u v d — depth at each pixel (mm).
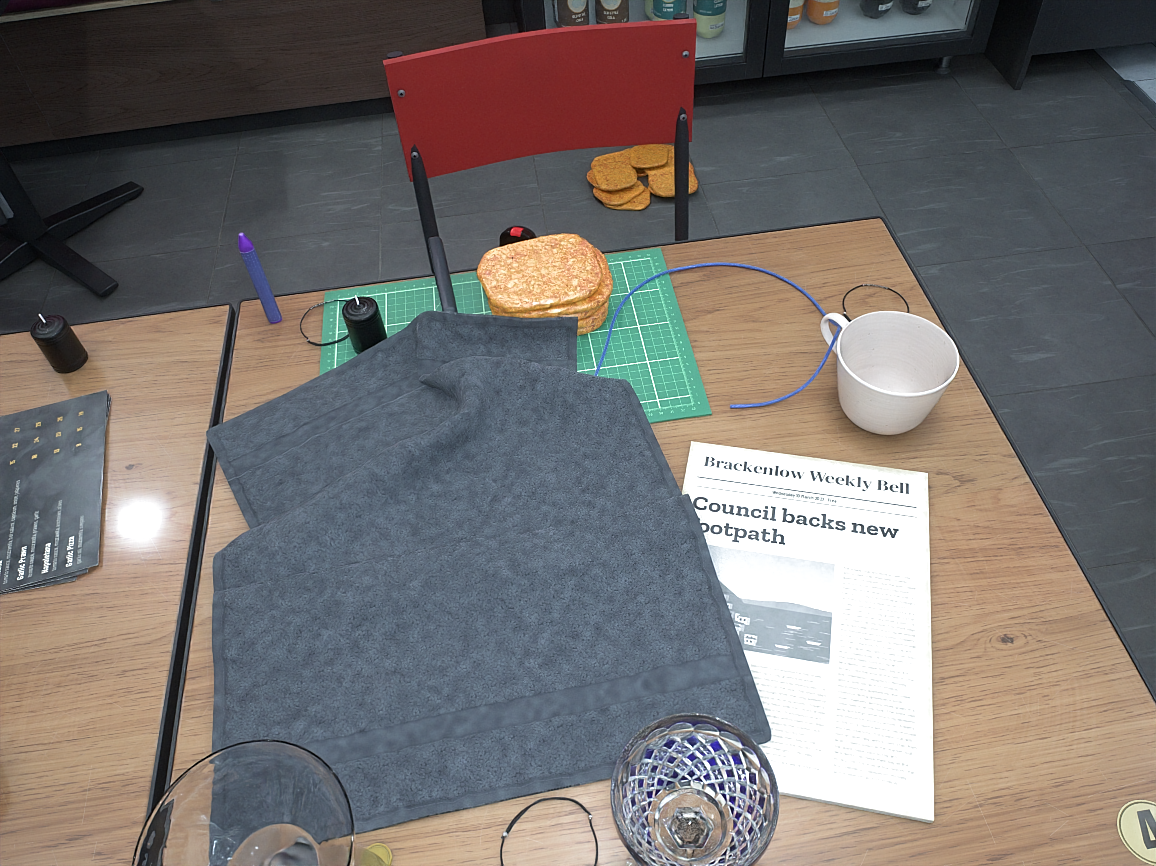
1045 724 636
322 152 2488
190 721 674
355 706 670
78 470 829
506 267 901
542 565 721
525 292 876
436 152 1233
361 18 2347
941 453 793
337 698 675
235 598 723
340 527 757
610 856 598
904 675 659
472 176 2375
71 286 2182
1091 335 1892
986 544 732
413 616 710
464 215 2270
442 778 630
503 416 835
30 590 755
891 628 684
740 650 675
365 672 687
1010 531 739
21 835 626
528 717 658
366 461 815
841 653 673
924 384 815
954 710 647
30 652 717
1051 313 1939
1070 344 1879
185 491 813
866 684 657
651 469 793
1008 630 684
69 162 2535
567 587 714
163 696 688
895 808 601
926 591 702
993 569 718
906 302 914
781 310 919
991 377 1833
